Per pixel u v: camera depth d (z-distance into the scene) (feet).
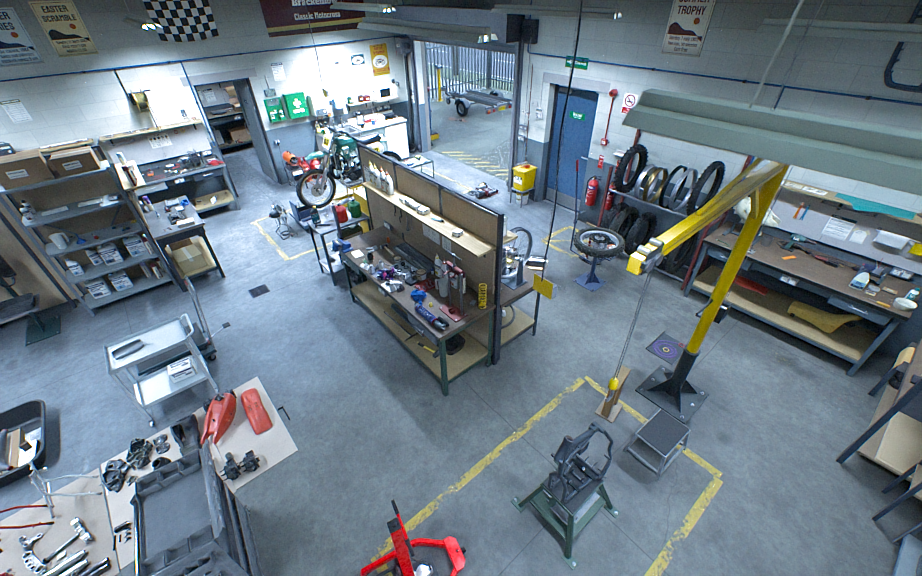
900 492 10.714
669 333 15.611
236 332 16.220
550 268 19.244
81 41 18.883
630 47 16.988
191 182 24.404
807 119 3.168
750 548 9.760
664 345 12.889
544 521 10.349
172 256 19.540
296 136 27.102
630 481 11.111
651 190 18.199
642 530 10.130
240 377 14.363
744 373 13.984
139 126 21.657
